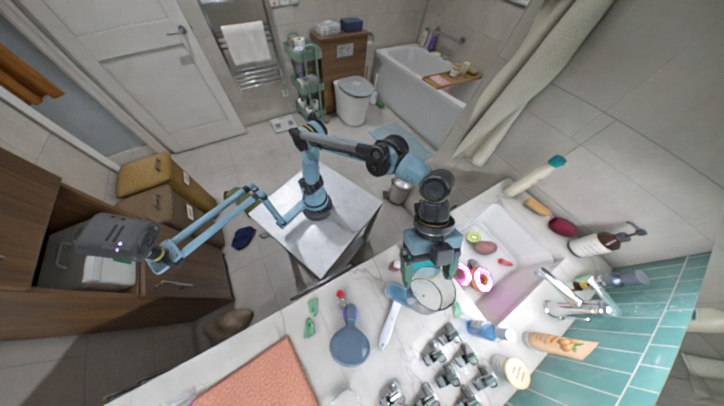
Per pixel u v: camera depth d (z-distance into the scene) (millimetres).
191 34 1281
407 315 499
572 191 613
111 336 706
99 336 666
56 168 758
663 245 464
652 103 395
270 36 1564
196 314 1078
